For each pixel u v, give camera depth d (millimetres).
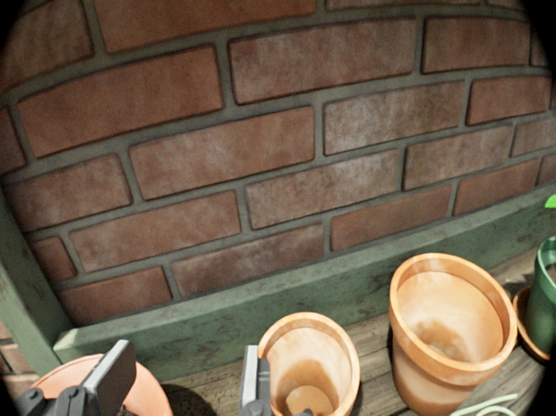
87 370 279
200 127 315
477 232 392
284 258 417
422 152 390
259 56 291
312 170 366
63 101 263
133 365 144
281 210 378
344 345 278
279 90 311
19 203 293
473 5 318
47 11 225
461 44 332
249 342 376
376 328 392
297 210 384
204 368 380
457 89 362
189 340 350
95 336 321
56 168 295
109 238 342
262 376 127
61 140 278
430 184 430
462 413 283
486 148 416
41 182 291
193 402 343
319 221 410
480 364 210
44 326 304
